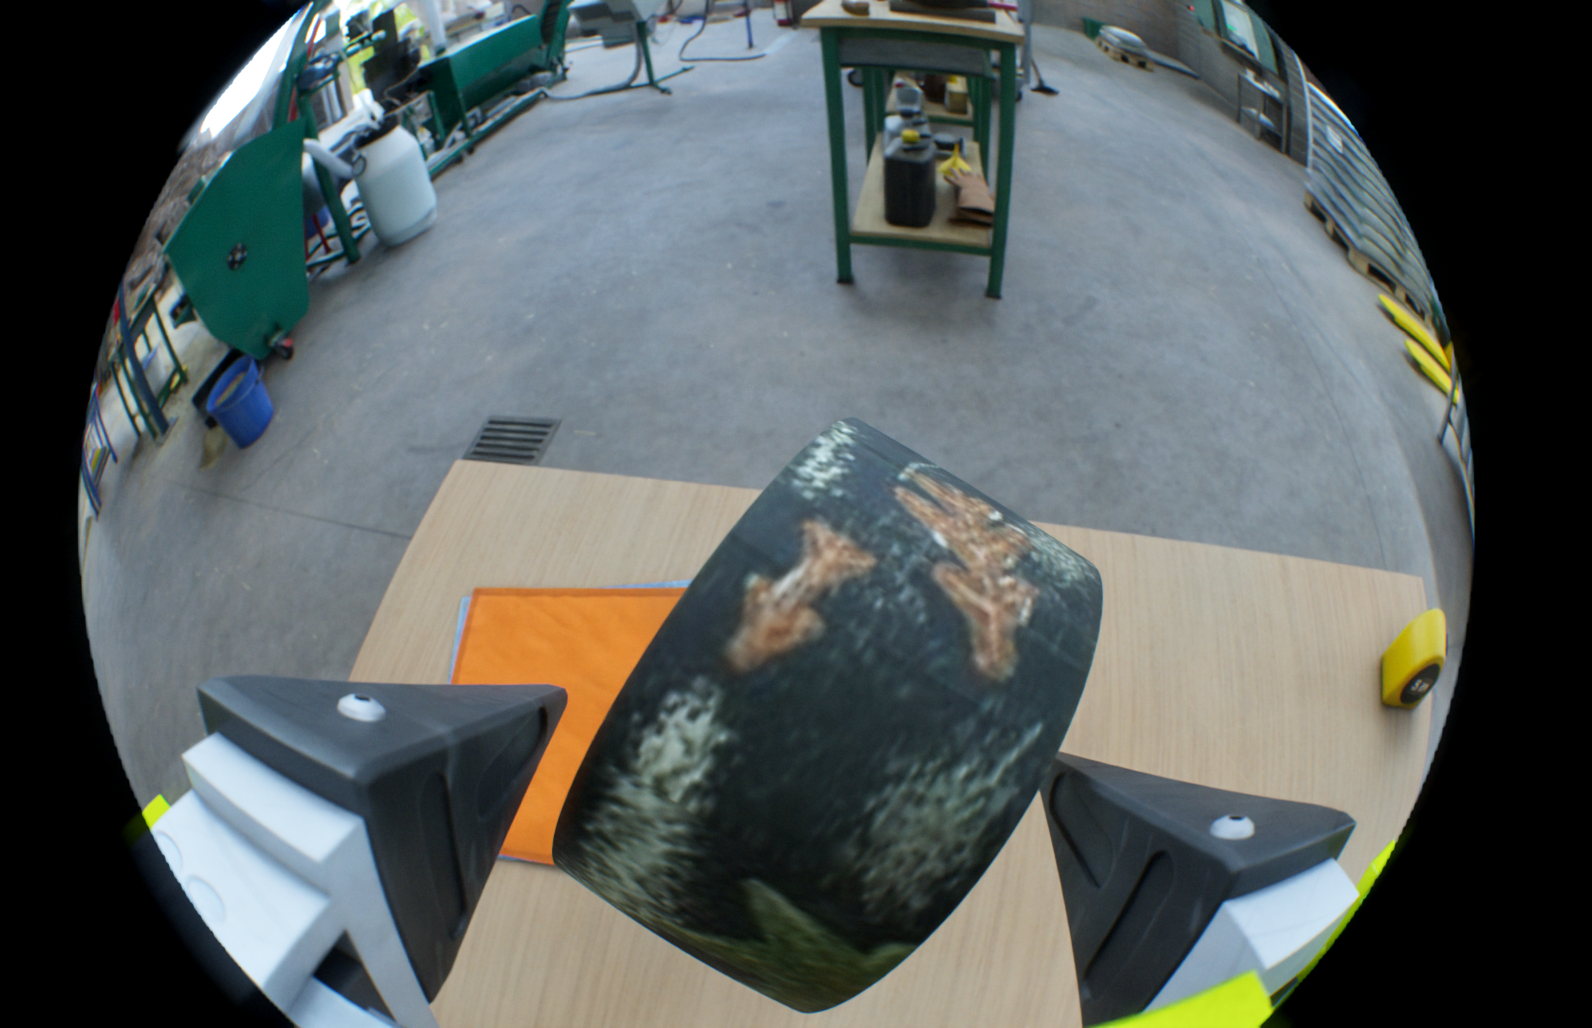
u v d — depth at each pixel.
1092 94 3.397
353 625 1.376
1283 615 0.304
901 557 0.089
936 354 1.726
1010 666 0.082
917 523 0.094
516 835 0.280
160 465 2.025
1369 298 1.967
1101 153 2.637
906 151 1.618
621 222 2.367
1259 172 2.804
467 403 1.806
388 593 0.375
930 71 1.364
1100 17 5.143
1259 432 1.478
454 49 3.012
